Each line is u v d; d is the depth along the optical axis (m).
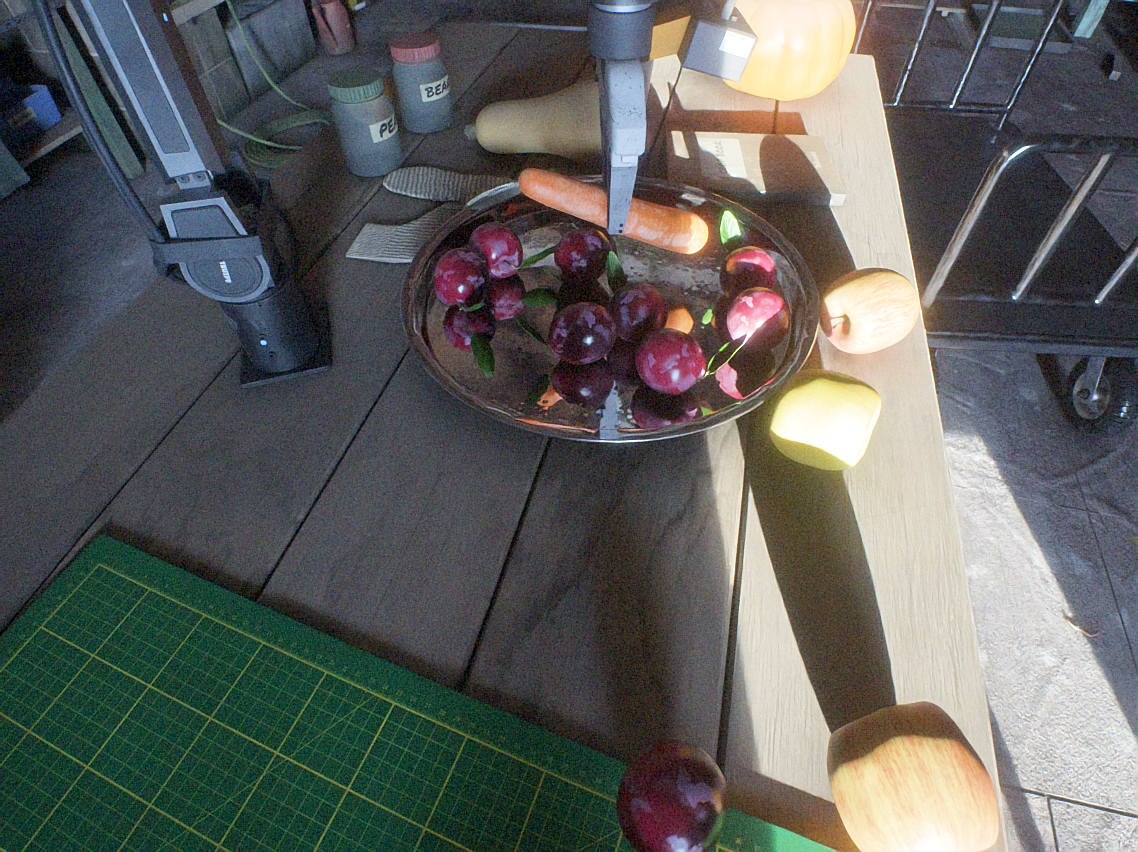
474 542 0.446
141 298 0.637
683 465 0.487
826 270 0.650
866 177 0.776
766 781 0.344
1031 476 1.402
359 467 0.491
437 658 0.392
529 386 0.541
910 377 0.547
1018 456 1.439
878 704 0.369
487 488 0.476
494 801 0.336
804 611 0.408
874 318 0.515
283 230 0.715
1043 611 1.193
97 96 2.159
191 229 0.429
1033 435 1.479
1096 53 3.120
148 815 0.332
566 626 0.404
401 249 0.678
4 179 1.840
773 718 0.365
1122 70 2.972
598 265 0.599
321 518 0.460
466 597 0.418
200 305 0.627
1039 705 1.079
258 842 0.324
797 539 0.443
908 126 1.927
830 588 0.419
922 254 1.481
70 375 0.564
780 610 0.409
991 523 1.324
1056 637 1.158
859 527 0.449
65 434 0.517
